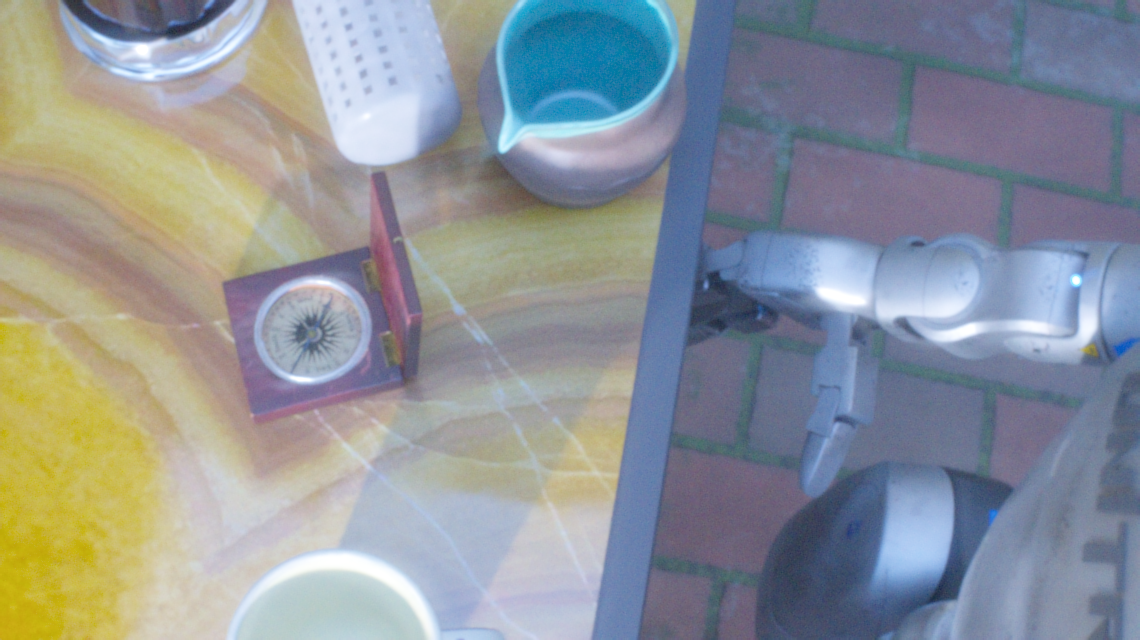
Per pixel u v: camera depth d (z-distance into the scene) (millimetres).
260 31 779
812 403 1594
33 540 676
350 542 684
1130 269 688
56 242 731
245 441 699
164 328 717
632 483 702
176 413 702
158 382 707
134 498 686
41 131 753
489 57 711
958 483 830
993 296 735
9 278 723
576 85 762
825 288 787
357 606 646
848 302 785
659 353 726
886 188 1692
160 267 728
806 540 907
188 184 745
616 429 709
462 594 678
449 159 757
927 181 1698
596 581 683
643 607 681
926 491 828
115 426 698
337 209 744
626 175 695
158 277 726
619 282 737
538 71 749
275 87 768
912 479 836
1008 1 1796
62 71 766
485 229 744
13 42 771
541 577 682
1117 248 708
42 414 698
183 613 668
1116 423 467
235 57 773
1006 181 1704
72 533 678
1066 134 1731
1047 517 498
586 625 675
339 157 754
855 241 794
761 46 1753
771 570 965
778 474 1564
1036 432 1594
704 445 1571
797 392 1598
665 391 719
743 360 1608
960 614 640
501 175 755
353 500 691
